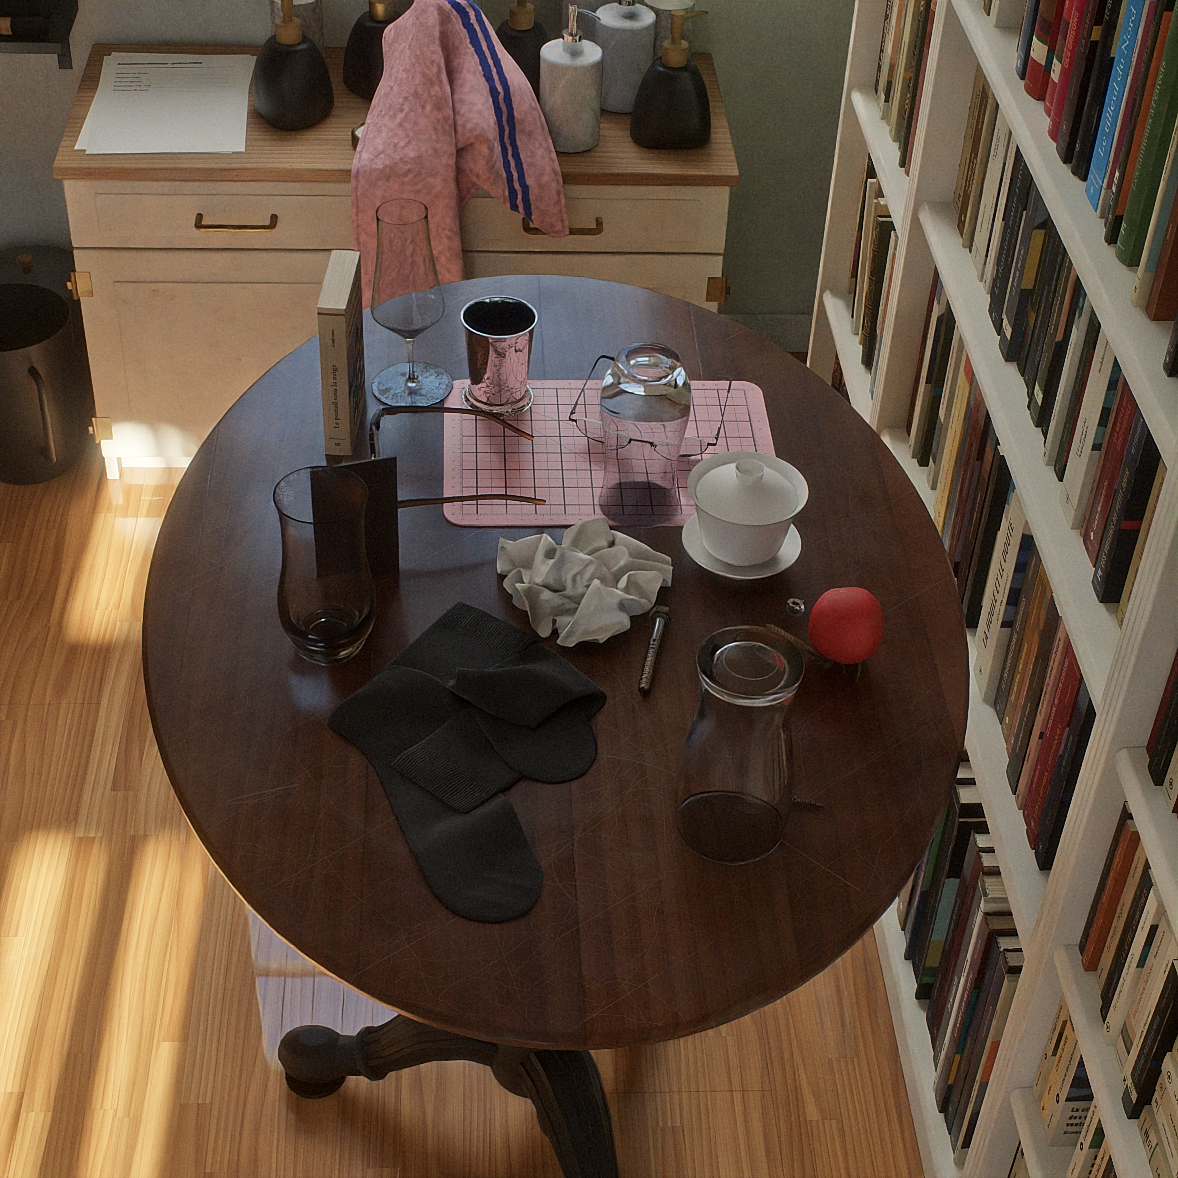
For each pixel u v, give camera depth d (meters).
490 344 1.754
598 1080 1.993
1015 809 1.770
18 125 2.963
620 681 1.543
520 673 1.501
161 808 2.443
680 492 1.730
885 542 1.692
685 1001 1.307
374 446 1.702
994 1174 1.781
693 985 1.317
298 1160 2.068
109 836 2.404
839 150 2.433
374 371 1.858
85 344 3.073
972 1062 1.894
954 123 1.976
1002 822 1.757
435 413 1.810
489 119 2.574
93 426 2.851
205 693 1.513
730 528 1.586
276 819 1.416
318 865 1.384
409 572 1.634
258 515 1.683
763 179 3.091
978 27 1.811
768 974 1.327
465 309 1.779
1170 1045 1.386
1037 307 1.740
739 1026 2.226
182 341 2.769
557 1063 1.981
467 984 1.310
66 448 2.929
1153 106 1.415
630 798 1.447
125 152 2.610
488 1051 2.019
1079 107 1.578
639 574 1.611
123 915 2.310
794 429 1.815
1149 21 1.437
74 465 2.972
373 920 1.348
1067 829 1.522
